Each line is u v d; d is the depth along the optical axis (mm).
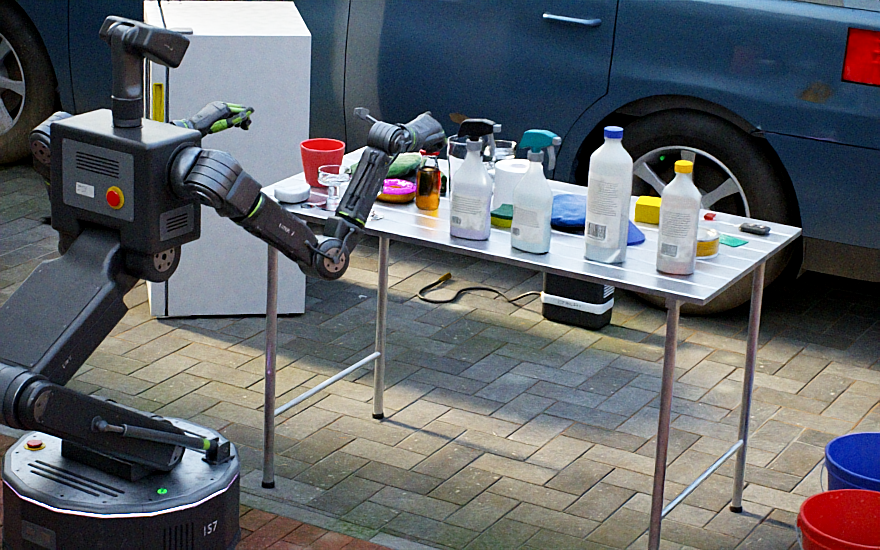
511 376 5725
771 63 5896
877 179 5816
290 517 4813
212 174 4150
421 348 5904
